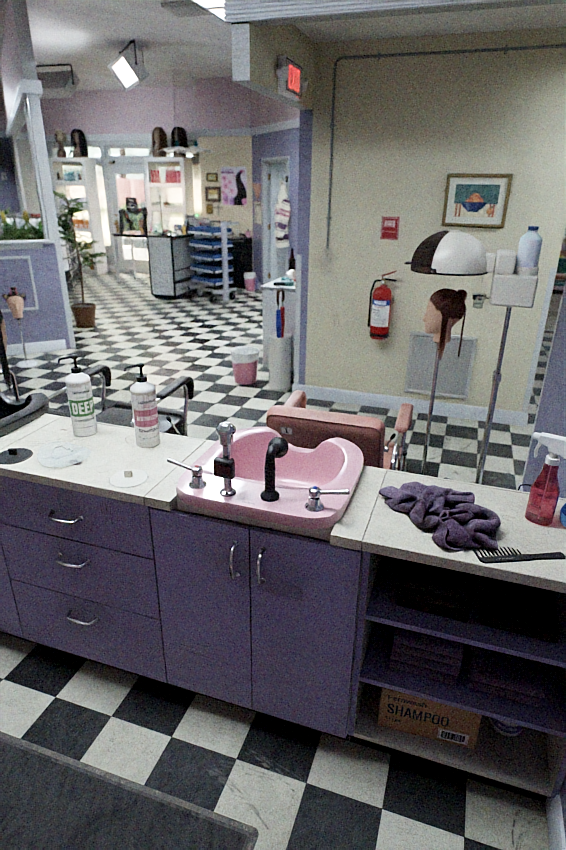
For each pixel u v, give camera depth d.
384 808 1.621
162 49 7.067
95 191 10.679
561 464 2.194
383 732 1.729
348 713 1.693
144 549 1.687
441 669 1.594
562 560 1.331
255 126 8.831
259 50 2.915
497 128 3.590
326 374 4.639
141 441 1.855
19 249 5.505
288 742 1.809
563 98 3.420
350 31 3.456
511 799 1.650
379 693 1.863
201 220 8.644
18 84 5.683
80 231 10.848
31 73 5.031
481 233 3.855
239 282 9.666
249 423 4.234
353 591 1.489
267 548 1.528
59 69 8.408
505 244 3.833
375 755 1.772
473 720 1.633
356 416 2.174
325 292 4.373
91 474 1.692
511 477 3.497
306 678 1.675
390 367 4.436
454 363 4.239
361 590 1.504
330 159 3.968
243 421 4.268
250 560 1.566
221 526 1.552
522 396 4.190
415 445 3.913
